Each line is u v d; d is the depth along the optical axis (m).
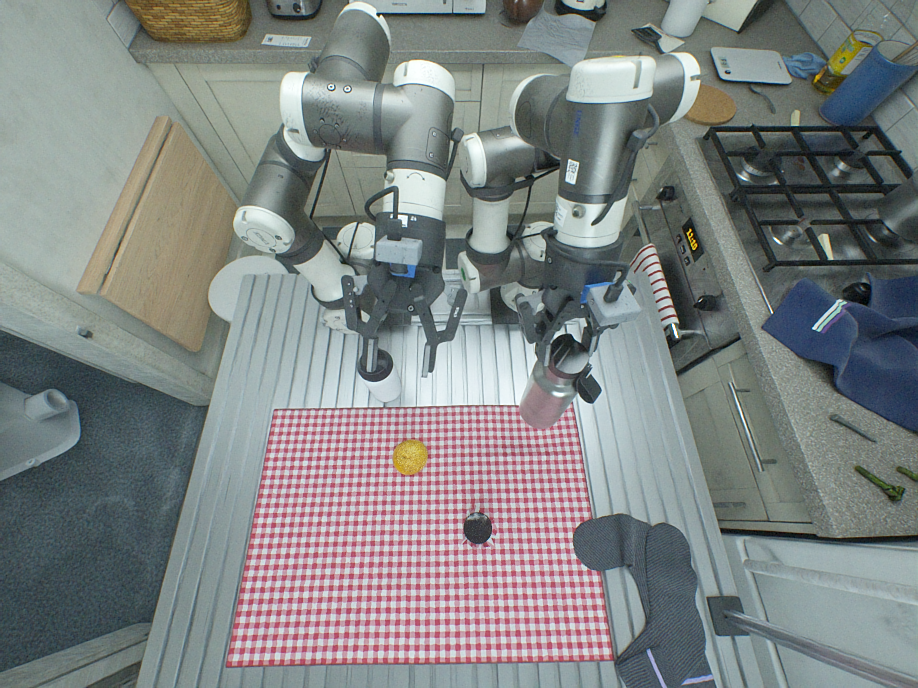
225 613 0.677
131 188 1.129
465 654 0.658
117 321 1.102
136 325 1.169
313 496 0.761
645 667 0.648
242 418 0.825
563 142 0.312
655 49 1.208
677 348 1.066
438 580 0.703
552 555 0.724
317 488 0.767
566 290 0.395
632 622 0.685
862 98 0.993
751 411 0.851
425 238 0.360
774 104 1.100
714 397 0.957
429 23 1.247
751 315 0.797
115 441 1.544
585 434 0.824
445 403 0.848
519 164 0.552
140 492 1.465
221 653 0.653
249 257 1.397
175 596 0.689
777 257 0.856
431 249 0.366
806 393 0.726
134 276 1.091
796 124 1.045
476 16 1.270
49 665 0.931
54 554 1.372
